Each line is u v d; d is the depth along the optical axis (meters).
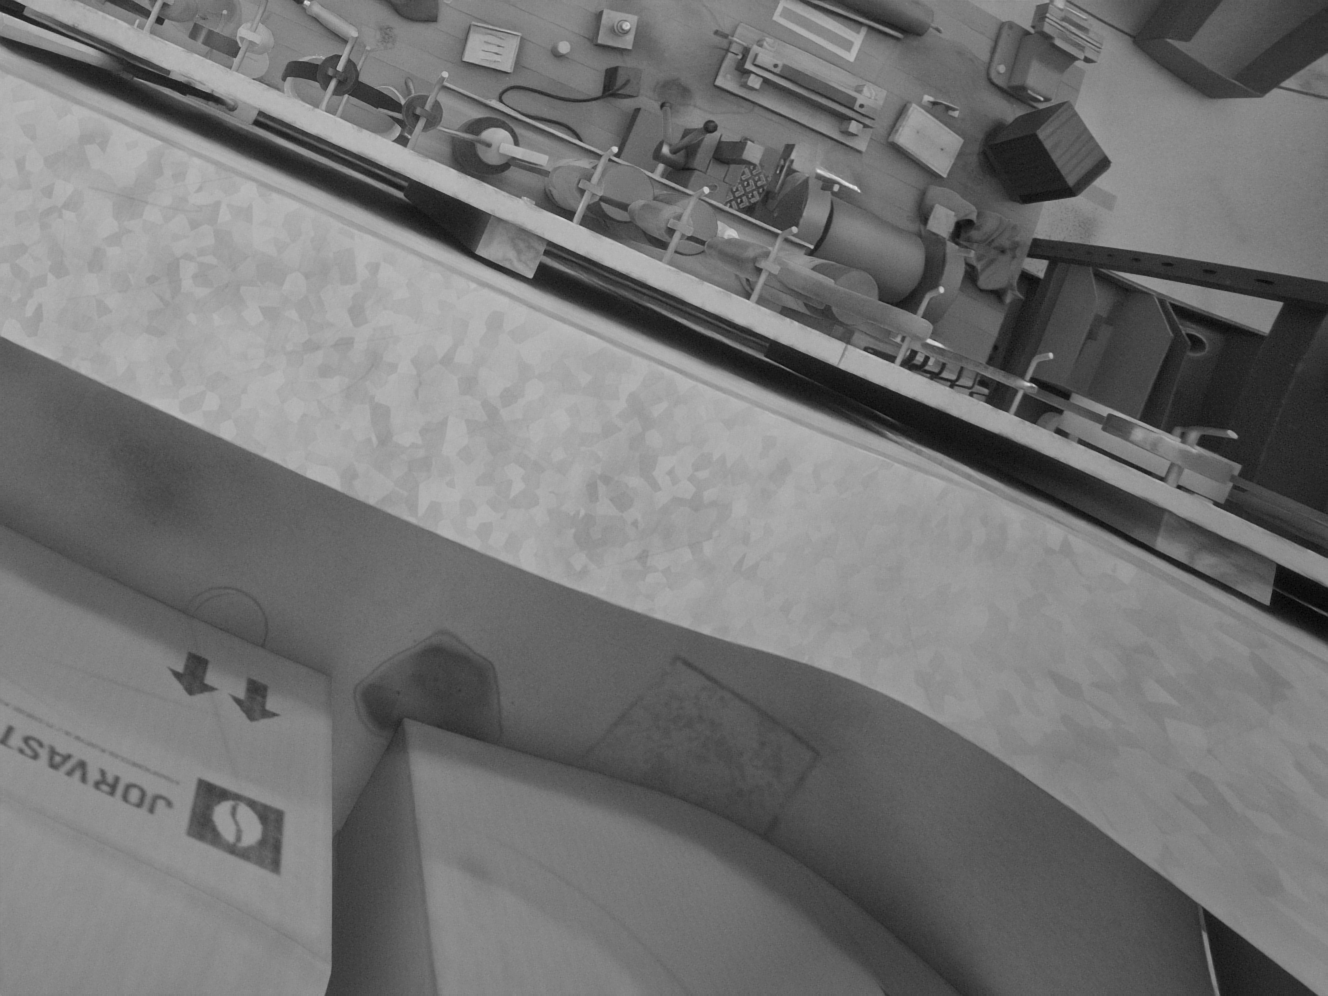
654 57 1.667
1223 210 2.524
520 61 1.667
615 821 0.536
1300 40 2.517
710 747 0.593
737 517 0.381
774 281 0.875
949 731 0.594
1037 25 1.565
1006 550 0.379
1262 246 2.518
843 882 0.589
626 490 0.381
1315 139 2.537
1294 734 0.376
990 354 1.979
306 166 0.905
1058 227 2.520
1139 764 0.375
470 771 0.547
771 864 0.568
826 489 0.381
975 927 0.589
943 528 0.379
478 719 0.596
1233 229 2.520
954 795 0.592
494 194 0.588
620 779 0.590
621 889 0.481
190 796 0.414
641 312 1.021
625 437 0.383
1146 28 2.538
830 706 0.595
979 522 0.380
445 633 0.600
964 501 0.380
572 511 0.381
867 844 0.590
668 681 0.597
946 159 1.633
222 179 0.389
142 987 0.354
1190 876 0.373
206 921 0.355
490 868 0.455
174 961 0.355
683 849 0.537
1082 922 0.590
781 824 0.590
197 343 0.385
